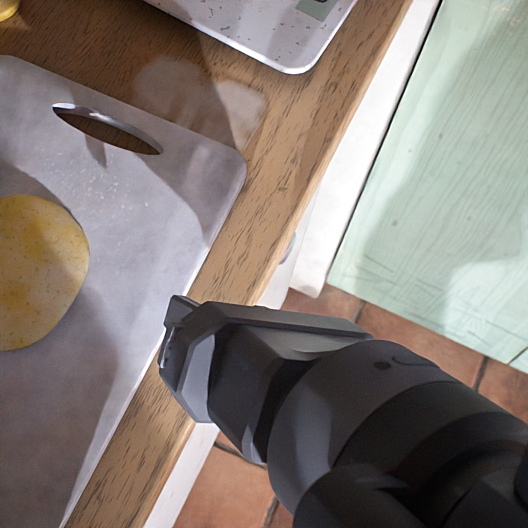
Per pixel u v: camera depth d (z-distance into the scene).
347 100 0.589
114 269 0.496
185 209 0.520
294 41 0.585
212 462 1.336
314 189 0.569
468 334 1.332
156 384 0.477
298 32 0.590
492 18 0.798
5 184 0.514
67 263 0.486
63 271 0.483
